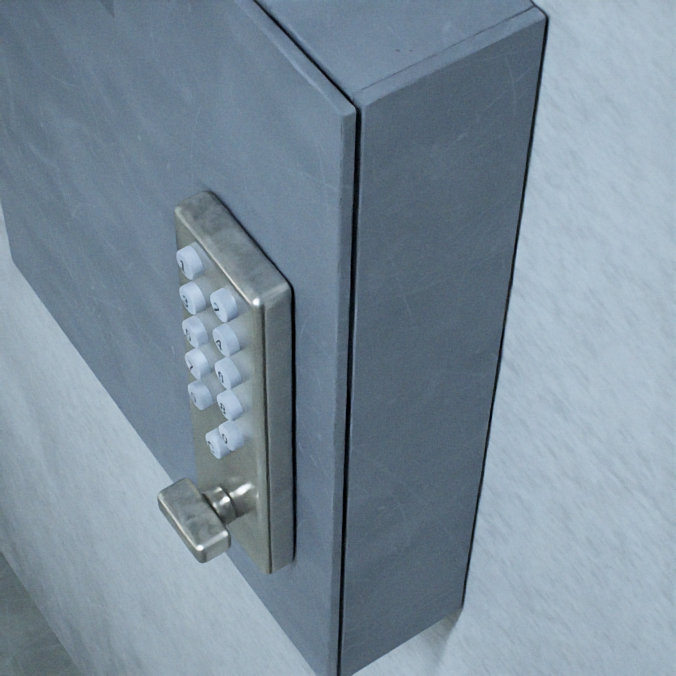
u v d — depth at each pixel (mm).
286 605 869
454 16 582
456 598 893
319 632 842
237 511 795
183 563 1387
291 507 777
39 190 906
